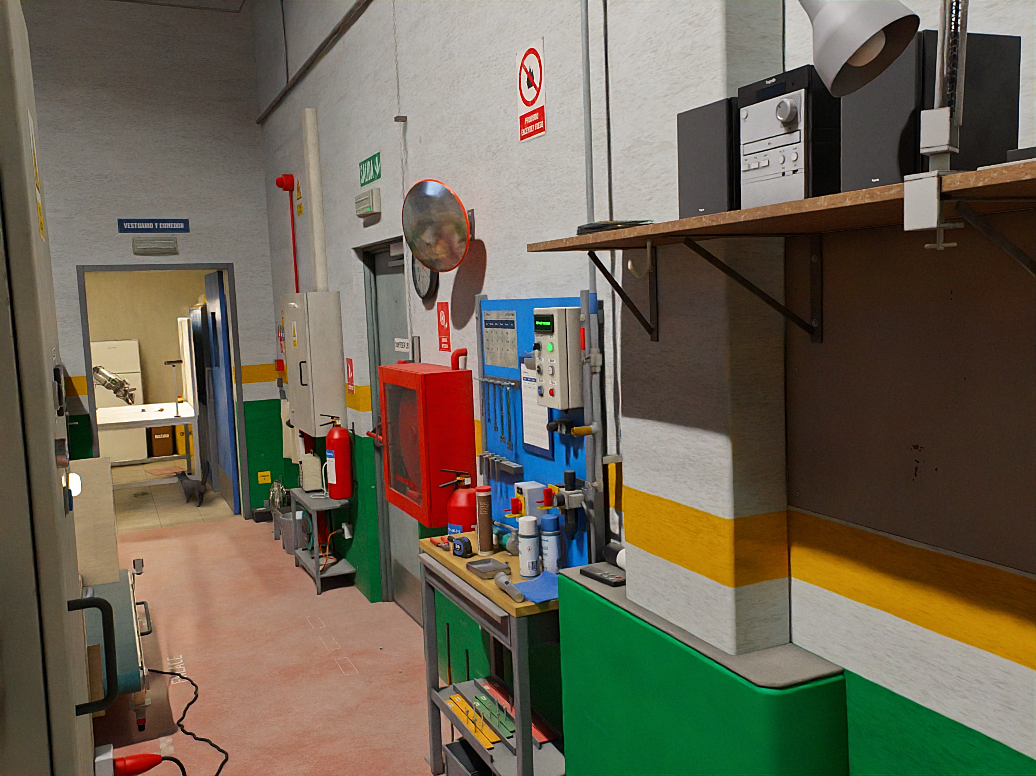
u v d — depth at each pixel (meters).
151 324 11.320
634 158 2.202
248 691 4.352
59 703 0.845
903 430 1.715
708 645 2.063
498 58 3.256
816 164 1.430
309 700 4.222
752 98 1.524
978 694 1.629
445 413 3.686
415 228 3.548
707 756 2.046
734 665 1.950
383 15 4.418
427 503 3.684
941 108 1.112
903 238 1.682
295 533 6.335
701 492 2.055
